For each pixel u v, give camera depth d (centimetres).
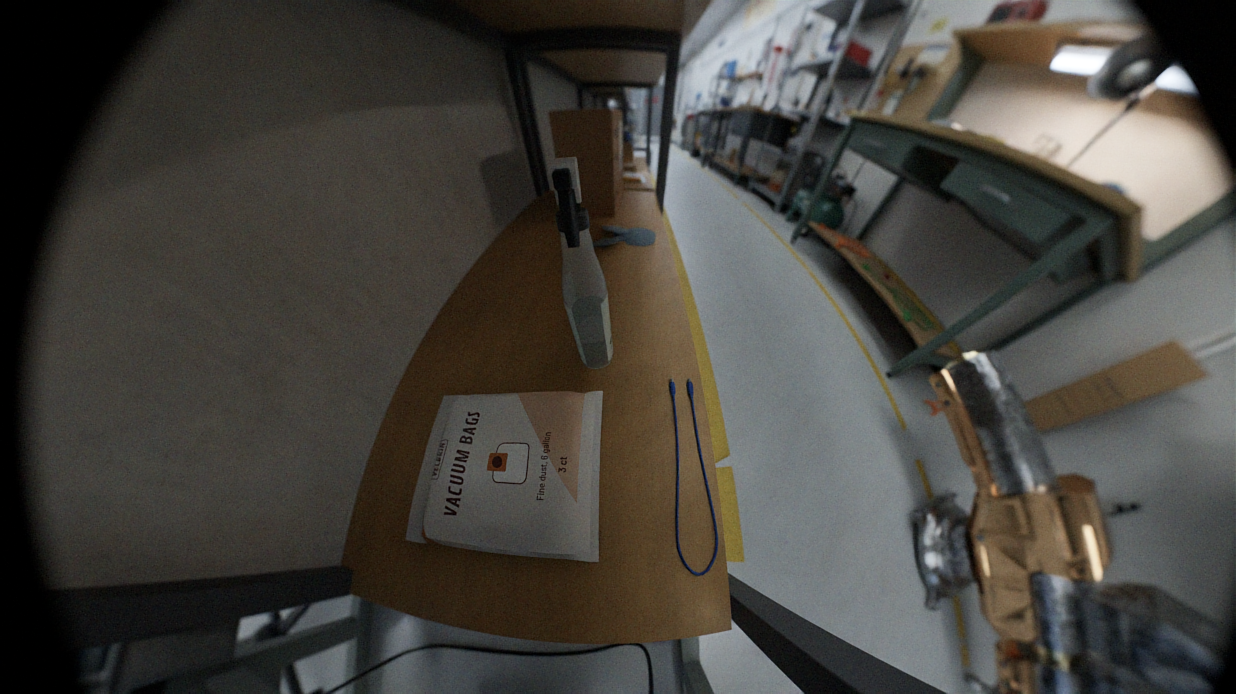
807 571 44.0
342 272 20.3
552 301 44.0
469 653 30.9
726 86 219.9
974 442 34.5
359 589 17.1
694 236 116.5
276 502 12.4
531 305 43.3
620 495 28.0
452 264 46.7
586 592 22.4
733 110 167.3
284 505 13.3
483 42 25.7
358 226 20.7
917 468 58.1
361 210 20.2
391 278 30.0
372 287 26.4
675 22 27.0
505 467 24.3
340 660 21.6
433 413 30.7
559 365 36.5
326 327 19.5
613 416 33.0
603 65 65.1
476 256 56.1
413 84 17.8
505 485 23.3
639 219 68.3
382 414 31.2
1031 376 39.9
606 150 47.9
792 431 61.6
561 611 21.0
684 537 26.1
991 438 30.4
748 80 179.6
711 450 31.6
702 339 75.1
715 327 78.6
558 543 21.3
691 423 33.3
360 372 26.3
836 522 49.7
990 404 30.9
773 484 54.1
